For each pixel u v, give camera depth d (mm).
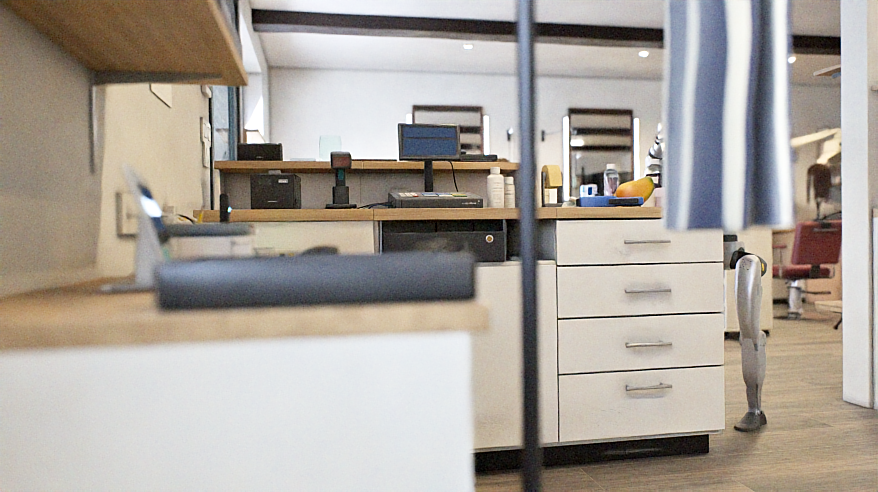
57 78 1089
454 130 2394
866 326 2943
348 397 663
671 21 936
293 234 2054
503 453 2245
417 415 677
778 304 7057
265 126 5653
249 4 4413
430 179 2395
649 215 2272
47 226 1038
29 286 970
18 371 606
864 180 2940
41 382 610
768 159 823
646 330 2280
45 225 1031
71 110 1149
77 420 616
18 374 606
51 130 1060
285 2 4421
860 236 2967
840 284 6696
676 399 2304
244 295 653
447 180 2738
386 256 926
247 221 2022
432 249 2135
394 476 673
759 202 835
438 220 2242
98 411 620
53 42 1075
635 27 5071
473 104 6447
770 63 814
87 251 1217
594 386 2246
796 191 7133
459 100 6420
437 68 6243
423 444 678
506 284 2184
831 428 2657
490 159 2667
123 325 623
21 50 957
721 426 2339
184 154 2134
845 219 3049
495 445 2182
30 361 608
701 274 2317
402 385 674
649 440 2347
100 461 620
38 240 1004
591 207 2232
